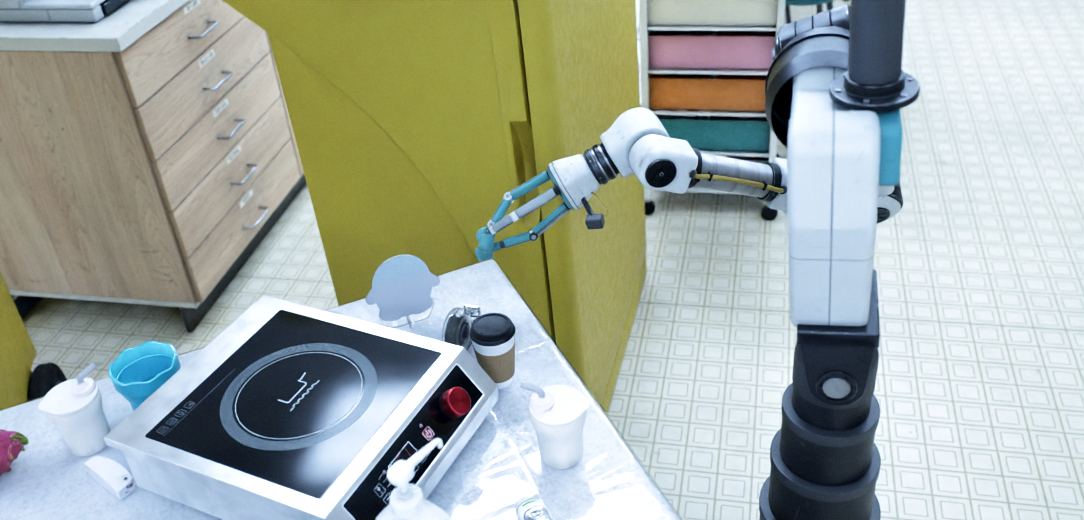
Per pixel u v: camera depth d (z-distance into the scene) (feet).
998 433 7.665
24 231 9.212
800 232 3.408
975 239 9.751
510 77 5.916
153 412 4.421
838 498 4.251
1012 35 13.500
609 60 7.331
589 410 4.723
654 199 10.834
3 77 8.255
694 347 8.779
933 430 7.746
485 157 6.339
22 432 4.922
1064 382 8.055
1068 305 8.830
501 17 5.714
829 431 4.134
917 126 11.674
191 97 8.924
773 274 9.555
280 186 10.652
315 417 4.307
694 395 8.282
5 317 7.867
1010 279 9.197
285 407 4.375
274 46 6.342
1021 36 13.451
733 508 7.280
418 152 6.447
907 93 3.355
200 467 4.118
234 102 9.645
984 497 7.176
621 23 7.680
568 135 6.262
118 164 8.519
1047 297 8.943
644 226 9.332
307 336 4.776
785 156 11.357
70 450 4.789
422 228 6.867
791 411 4.246
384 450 4.130
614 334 8.196
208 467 4.114
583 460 4.464
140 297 9.378
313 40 6.175
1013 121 11.585
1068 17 13.829
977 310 8.875
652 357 8.715
